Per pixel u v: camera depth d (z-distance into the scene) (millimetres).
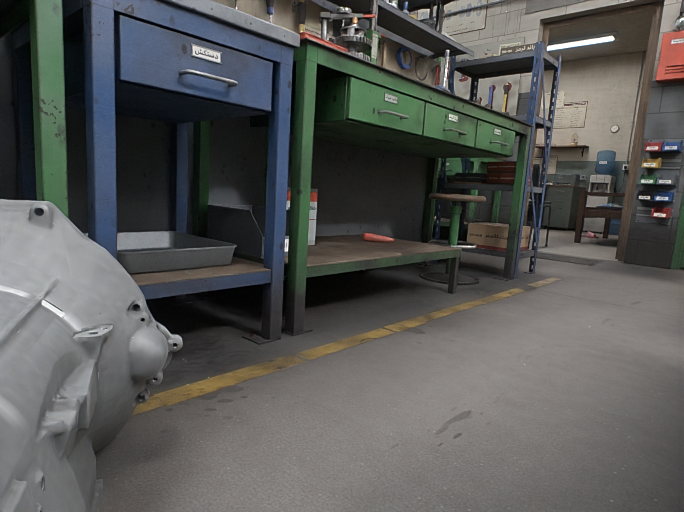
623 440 914
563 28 6433
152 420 879
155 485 694
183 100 1118
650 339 1628
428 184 2967
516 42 4196
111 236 979
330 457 795
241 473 736
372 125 1655
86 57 920
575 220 7714
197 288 1157
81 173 1486
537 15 4098
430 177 2953
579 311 1985
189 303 1725
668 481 786
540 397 1090
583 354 1421
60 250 654
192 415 907
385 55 2380
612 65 7465
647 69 3701
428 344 1425
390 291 2149
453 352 1366
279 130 1266
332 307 1795
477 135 2110
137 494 672
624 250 3854
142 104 1220
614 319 1883
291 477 734
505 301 2089
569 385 1173
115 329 675
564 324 1757
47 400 503
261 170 2009
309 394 1031
